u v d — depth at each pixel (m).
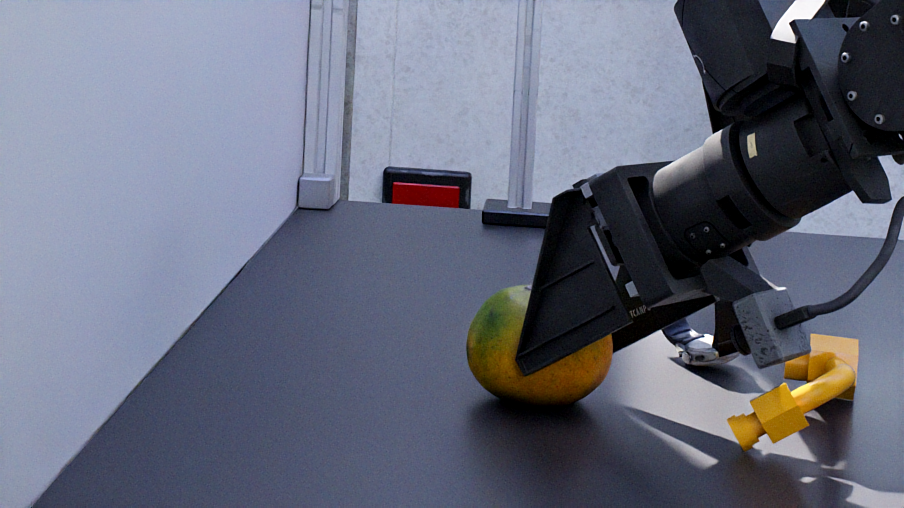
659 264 1.012
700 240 1.029
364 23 2.262
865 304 1.410
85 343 0.987
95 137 0.984
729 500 0.952
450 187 2.232
